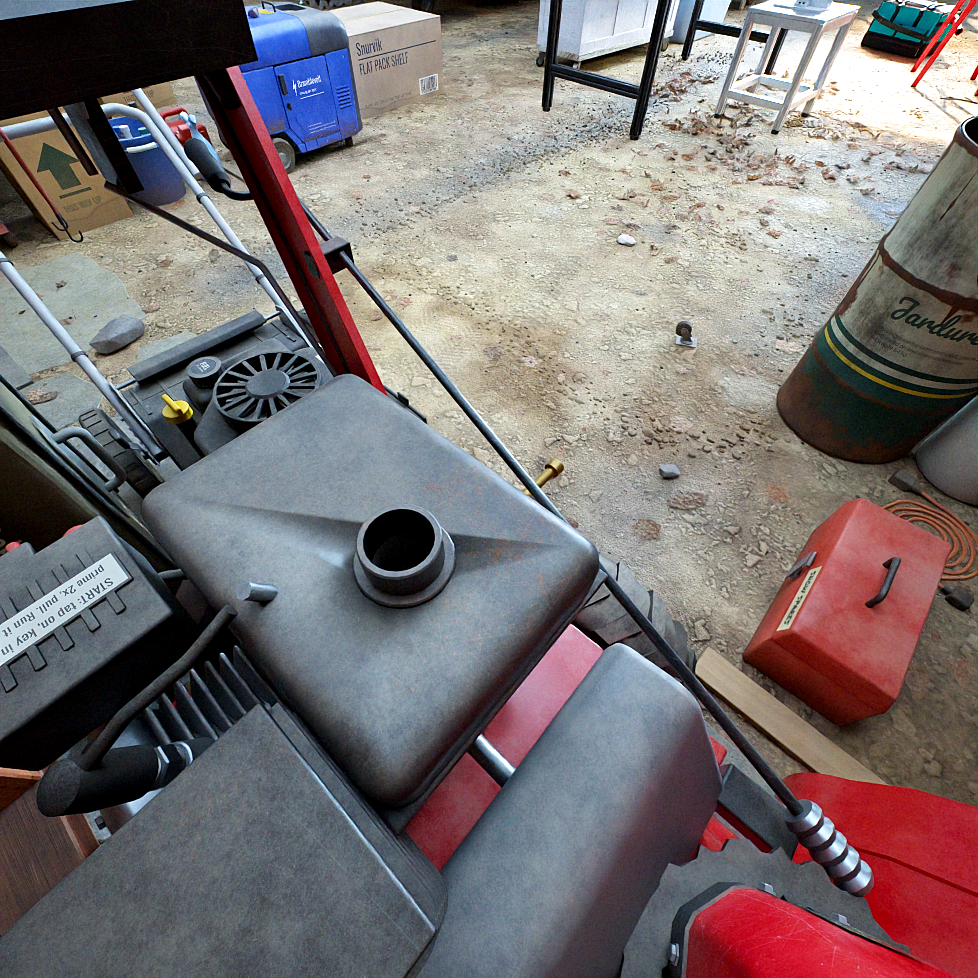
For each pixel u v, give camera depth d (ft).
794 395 4.371
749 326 5.421
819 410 4.137
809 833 1.204
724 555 3.693
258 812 0.640
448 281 5.917
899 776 2.828
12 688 0.844
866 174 7.867
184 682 3.117
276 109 7.103
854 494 4.036
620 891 1.051
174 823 0.632
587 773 1.079
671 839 1.189
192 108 9.542
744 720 3.009
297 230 1.869
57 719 0.874
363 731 0.707
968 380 3.428
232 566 0.864
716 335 5.312
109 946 0.562
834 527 3.314
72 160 6.088
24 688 0.848
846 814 1.895
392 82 9.247
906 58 12.014
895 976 0.739
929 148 8.549
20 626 0.906
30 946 0.562
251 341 3.723
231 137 1.809
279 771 0.668
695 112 9.562
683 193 7.403
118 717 0.723
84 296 5.675
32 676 0.860
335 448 1.031
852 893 1.165
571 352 5.123
